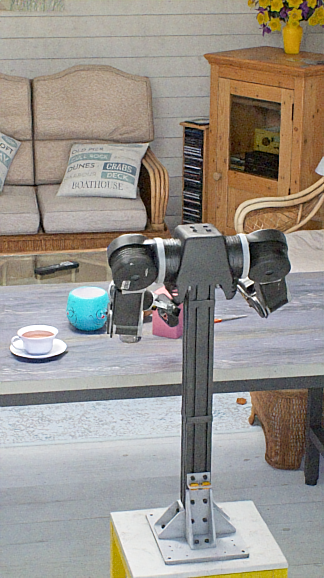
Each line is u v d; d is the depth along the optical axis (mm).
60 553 4098
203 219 7129
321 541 4179
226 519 3222
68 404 5173
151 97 6816
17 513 4340
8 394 3460
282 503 4418
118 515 3335
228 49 7194
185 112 7264
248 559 3134
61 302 4036
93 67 6744
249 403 5194
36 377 3466
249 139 7119
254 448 4820
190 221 7185
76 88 6722
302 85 6393
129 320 3105
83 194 6504
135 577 3057
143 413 5095
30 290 4144
